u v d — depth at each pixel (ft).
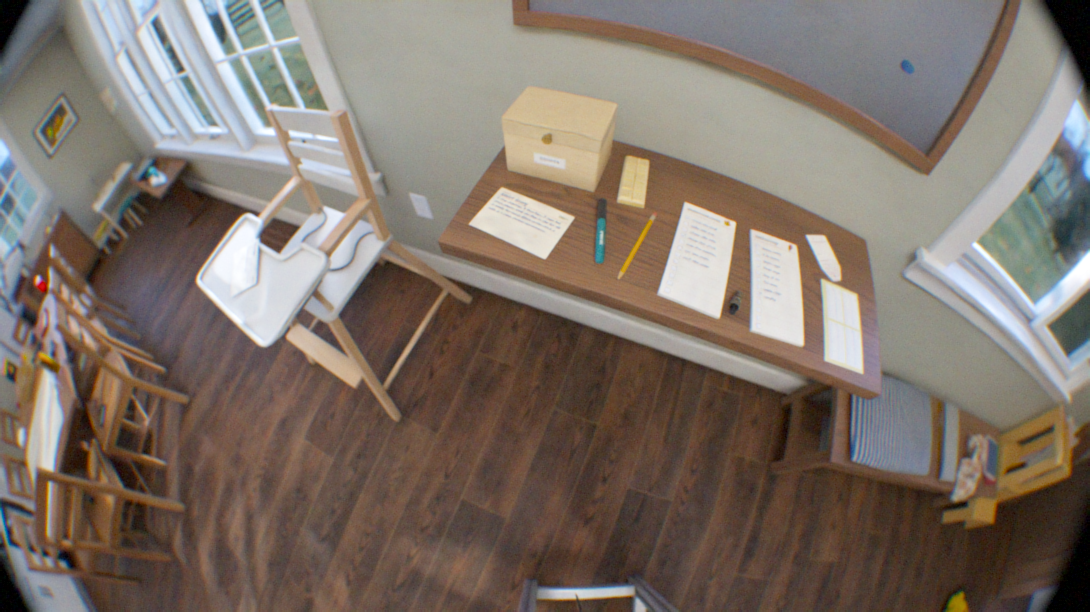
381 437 4.282
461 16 1.862
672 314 1.740
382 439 4.270
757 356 1.703
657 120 2.100
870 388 1.482
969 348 1.933
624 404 4.438
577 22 1.643
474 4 1.760
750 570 3.296
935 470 2.259
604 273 1.857
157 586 2.582
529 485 4.013
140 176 5.428
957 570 2.131
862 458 2.436
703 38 1.468
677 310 1.749
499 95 2.380
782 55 1.322
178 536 3.224
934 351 2.310
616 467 4.078
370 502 3.882
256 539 3.475
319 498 3.862
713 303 1.736
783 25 1.177
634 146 2.336
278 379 4.632
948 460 2.185
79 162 4.570
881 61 0.986
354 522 3.746
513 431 4.322
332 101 2.841
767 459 3.968
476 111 2.583
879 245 1.938
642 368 4.648
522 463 4.138
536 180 2.181
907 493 3.318
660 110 2.026
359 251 3.285
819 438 3.545
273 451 4.120
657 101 1.979
